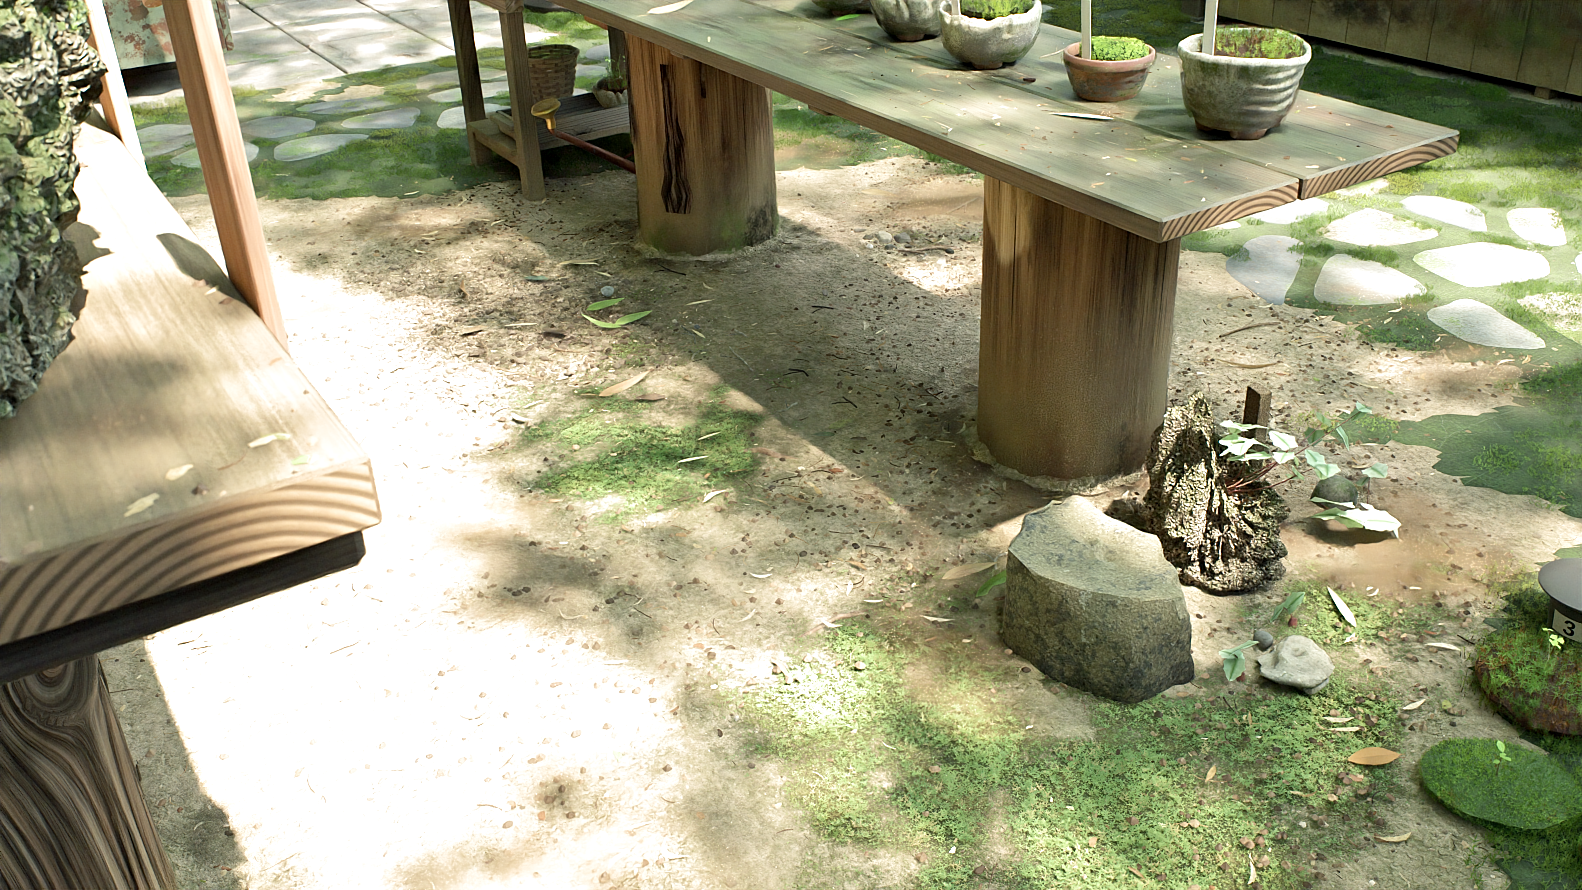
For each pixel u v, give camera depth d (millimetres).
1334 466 1701
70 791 1168
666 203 2712
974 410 2177
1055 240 1808
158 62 3931
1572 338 2309
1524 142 3171
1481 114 3358
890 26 2138
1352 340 2335
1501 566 1770
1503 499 1901
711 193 2700
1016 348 1907
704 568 1830
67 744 1158
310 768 1525
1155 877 1353
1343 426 2086
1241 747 1505
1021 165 1625
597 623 1734
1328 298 2483
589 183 3176
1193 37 1708
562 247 2847
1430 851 1363
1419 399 2154
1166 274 1863
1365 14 3794
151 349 819
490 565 1847
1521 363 2241
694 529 1911
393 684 1647
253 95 3942
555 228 2941
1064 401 1908
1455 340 2321
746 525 1916
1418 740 1500
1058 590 1561
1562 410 2103
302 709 1613
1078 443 1934
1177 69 1953
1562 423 2063
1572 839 1365
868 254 2755
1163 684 1576
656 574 1821
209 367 795
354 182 3243
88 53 838
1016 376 1926
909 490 1979
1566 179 2962
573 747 1540
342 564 751
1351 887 1331
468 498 1997
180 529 661
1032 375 1909
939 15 1989
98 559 646
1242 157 1621
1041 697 1583
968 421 2147
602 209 3036
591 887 1365
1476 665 1575
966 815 1428
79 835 1182
